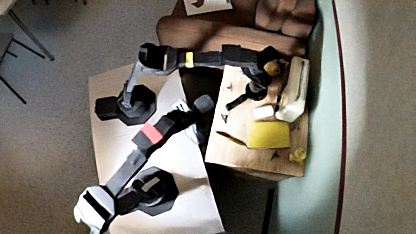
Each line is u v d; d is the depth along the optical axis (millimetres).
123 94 927
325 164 752
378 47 524
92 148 1496
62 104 1606
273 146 941
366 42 591
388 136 440
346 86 698
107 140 994
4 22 1955
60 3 2027
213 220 893
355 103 623
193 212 902
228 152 949
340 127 696
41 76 1692
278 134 961
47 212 1300
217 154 944
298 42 1146
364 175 504
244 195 1432
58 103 1607
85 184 1401
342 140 666
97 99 1008
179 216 893
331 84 826
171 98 1081
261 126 971
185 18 1177
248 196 1430
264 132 962
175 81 1114
